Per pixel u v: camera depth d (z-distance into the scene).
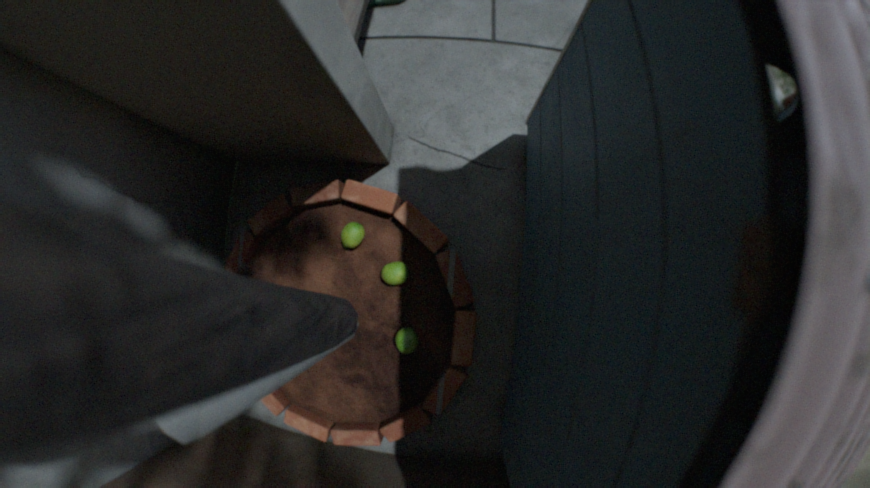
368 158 0.710
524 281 0.611
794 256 0.069
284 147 0.644
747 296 0.080
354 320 0.606
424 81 0.774
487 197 0.738
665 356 0.161
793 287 0.070
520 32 0.778
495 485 0.566
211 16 0.206
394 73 0.781
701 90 0.137
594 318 0.284
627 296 0.227
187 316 0.105
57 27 0.110
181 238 0.585
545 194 0.510
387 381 0.640
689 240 0.155
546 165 0.511
